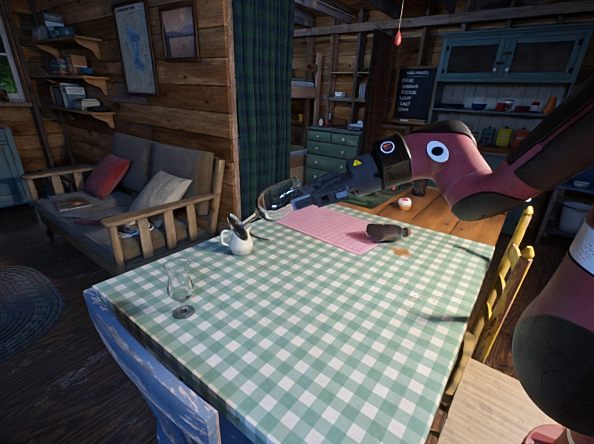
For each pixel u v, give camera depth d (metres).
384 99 3.831
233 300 0.807
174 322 0.722
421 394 0.574
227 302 0.799
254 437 0.519
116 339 0.513
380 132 3.983
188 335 0.686
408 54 3.719
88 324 1.745
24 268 2.235
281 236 1.183
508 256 1.017
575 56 2.565
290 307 0.791
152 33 2.229
